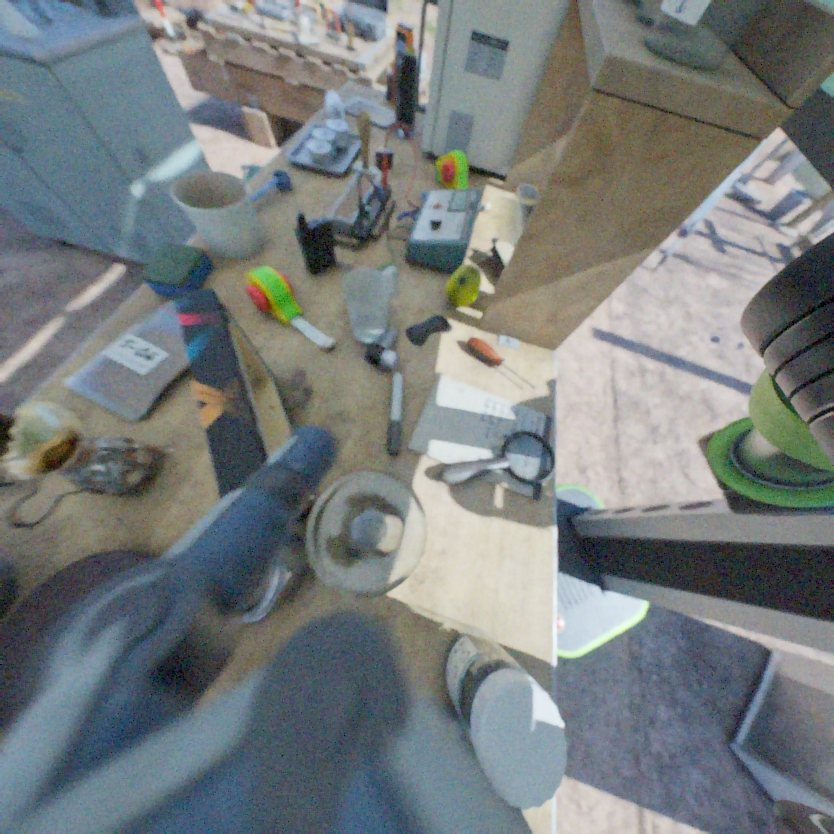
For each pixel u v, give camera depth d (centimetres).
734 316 193.9
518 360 45.8
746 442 25.0
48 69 74.8
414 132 75.4
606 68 20.4
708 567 54.0
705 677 99.0
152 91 98.3
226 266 46.1
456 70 55.4
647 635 102.4
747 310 12.7
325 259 46.6
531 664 28.6
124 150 95.1
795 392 11.7
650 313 183.0
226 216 40.6
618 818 81.1
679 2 19.6
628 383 154.1
